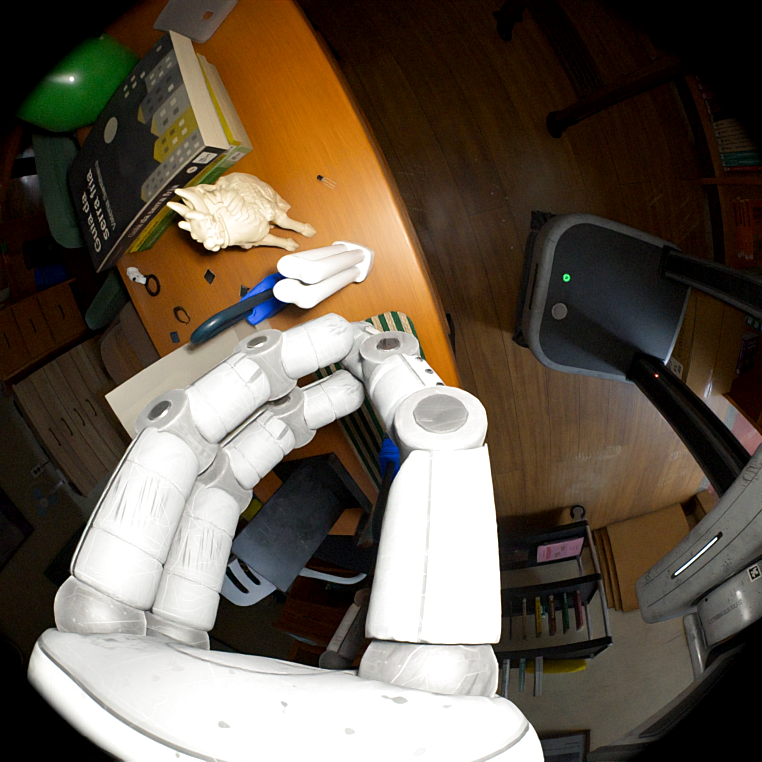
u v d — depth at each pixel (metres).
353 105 0.189
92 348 1.532
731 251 0.459
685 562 0.193
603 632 0.934
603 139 0.555
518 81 0.537
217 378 0.069
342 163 0.211
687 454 1.021
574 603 1.062
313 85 0.171
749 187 0.290
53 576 1.040
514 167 0.717
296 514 0.385
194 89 0.125
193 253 0.287
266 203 0.190
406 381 0.073
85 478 1.313
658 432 1.024
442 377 0.298
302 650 1.367
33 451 1.236
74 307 1.414
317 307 0.291
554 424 1.163
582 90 0.343
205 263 0.291
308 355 0.083
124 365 0.447
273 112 0.190
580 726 0.535
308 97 0.178
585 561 1.379
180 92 0.119
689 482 1.097
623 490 1.251
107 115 0.126
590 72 0.303
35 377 1.078
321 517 0.417
